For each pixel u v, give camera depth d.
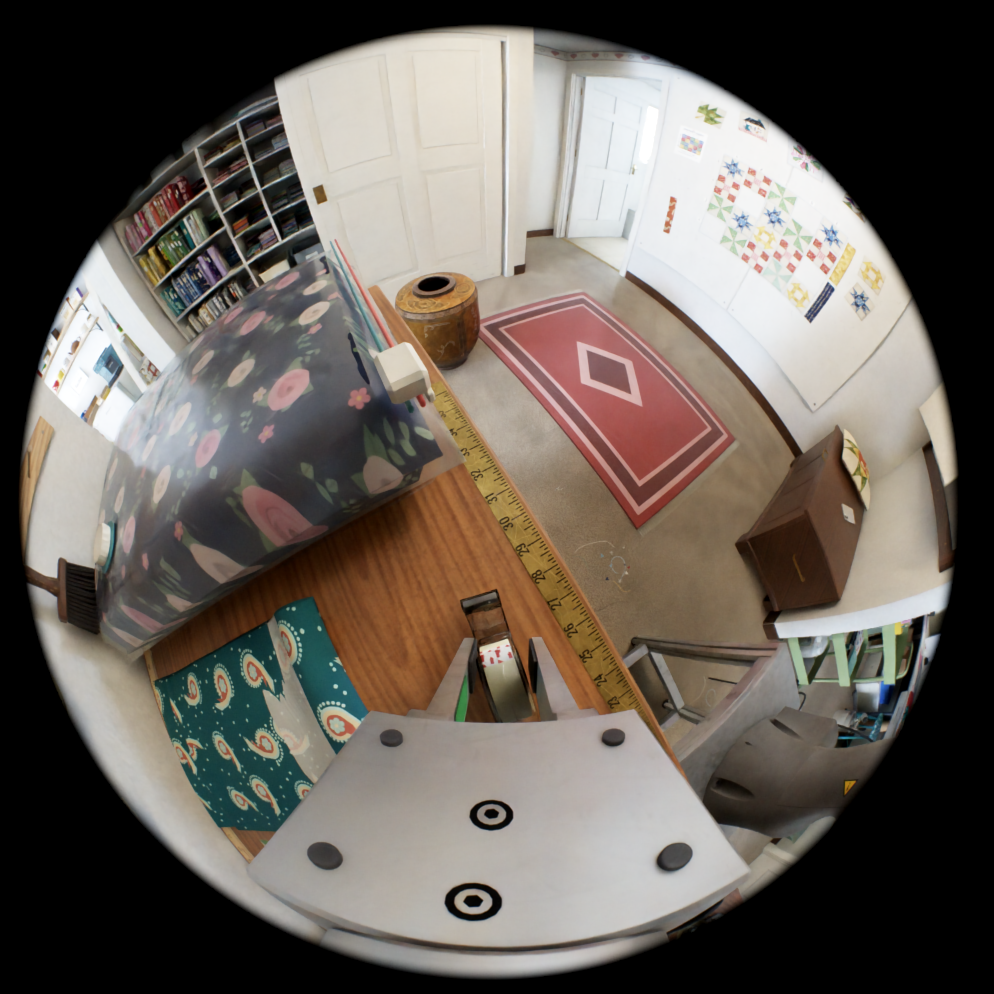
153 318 0.604
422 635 0.215
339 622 0.217
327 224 0.927
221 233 0.782
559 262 1.970
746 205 0.575
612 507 1.195
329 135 0.429
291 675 0.185
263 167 0.548
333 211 0.879
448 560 0.236
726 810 0.168
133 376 0.719
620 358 1.505
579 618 0.217
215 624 0.208
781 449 1.311
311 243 1.316
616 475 1.241
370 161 0.696
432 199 1.079
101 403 0.651
